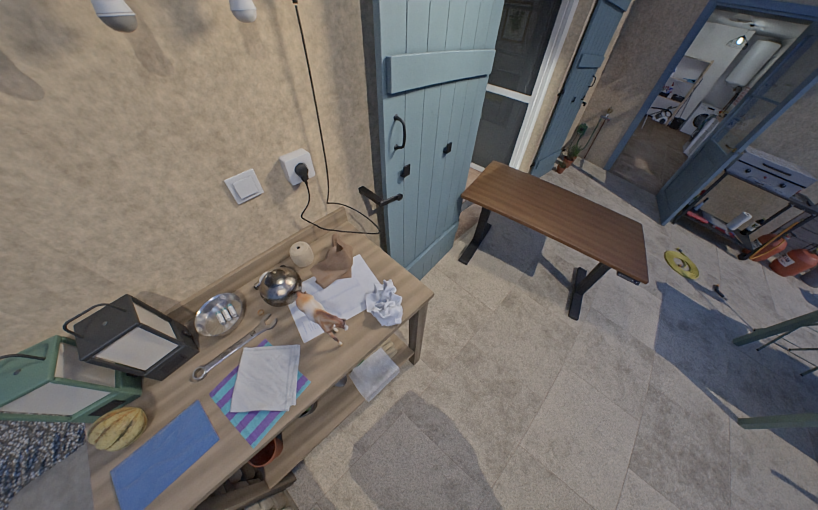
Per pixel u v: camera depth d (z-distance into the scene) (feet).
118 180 1.256
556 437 3.931
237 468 1.462
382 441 3.768
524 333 5.290
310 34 1.614
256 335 2.078
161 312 1.793
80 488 1.630
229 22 1.242
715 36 15.277
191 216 1.723
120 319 1.379
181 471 1.365
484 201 4.765
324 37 1.697
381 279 2.641
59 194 1.078
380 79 2.003
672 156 14.343
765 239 7.264
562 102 6.693
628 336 5.343
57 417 1.244
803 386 4.609
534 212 4.701
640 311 5.842
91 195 1.188
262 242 2.414
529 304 5.791
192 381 1.760
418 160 3.204
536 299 5.896
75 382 1.214
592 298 6.022
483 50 2.796
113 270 1.463
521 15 5.408
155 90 1.174
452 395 4.369
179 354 1.757
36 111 0.882
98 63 0.953
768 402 4.351
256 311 2.252
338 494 3.208
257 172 1.968
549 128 7.307
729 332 5.549
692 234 8.440
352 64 2.010
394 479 3.416
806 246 6.708
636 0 6.961
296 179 2.175
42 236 1.098
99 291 1.449
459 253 6.668
